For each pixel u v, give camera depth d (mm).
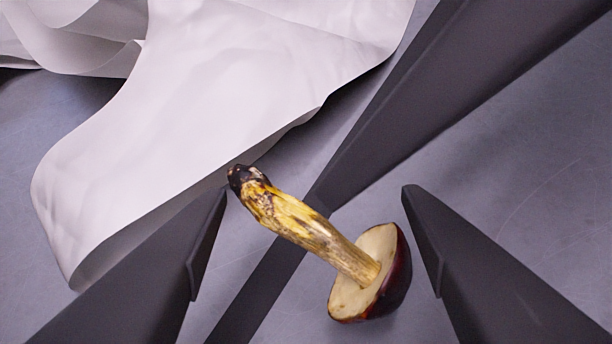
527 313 89
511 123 243
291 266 213
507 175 226
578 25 53
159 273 105
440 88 66
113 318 90
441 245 116
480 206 219
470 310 93
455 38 62
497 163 231
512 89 255
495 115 247
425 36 286
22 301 219
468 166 232
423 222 129
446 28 62
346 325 196
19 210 249
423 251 126
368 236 161
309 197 232
